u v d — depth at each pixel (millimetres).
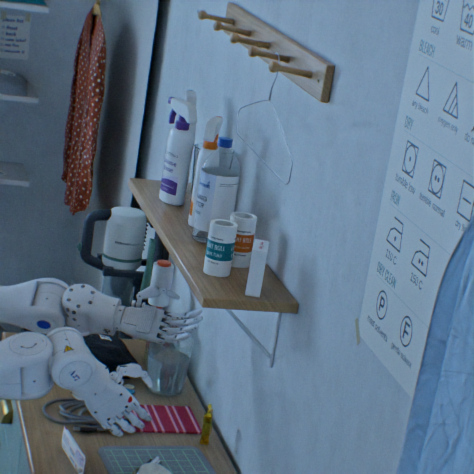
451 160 1958
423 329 2006
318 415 2421
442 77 2009
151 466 2420
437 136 2011
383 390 2141
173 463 2818
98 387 2456
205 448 2917
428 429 1694
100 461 2783
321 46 2560
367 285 2238
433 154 2020
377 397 2163
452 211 1941
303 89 2588
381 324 2165
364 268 2260
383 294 2167
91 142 4145
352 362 2280
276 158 2781
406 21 2165
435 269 1982
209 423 2922
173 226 2940
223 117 3212
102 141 4576
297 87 2682
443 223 1968
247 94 3027
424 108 2065
